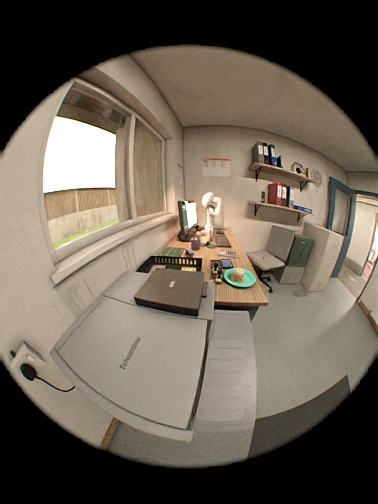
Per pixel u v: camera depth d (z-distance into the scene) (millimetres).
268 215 1539
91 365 117
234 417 73
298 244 1227
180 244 1150
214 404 116
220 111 706
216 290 550
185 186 1632
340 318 570
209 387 161
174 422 52
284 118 435
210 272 695
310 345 557
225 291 539
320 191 1024
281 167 993
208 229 1526
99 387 81
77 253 348
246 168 1313
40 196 159
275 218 1526
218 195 1598
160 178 1159
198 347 188
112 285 363
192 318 257
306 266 1356
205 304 294
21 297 85
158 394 99
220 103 550
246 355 273
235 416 75
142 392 98
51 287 200
